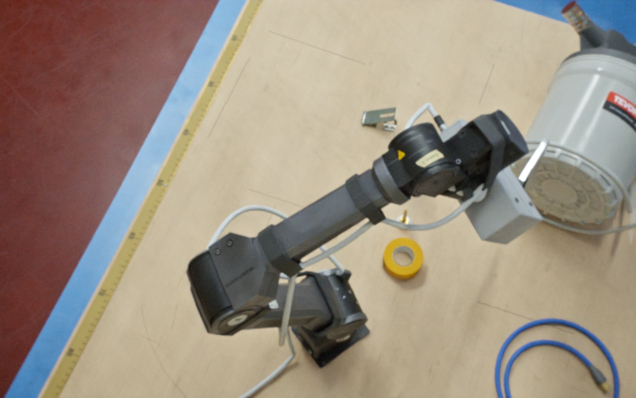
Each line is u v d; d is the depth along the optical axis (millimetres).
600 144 1333
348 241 986
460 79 1587
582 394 1373
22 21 2628
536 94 1577
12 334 2267
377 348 1396
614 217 1488
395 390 1371
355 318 1256
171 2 2663
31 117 2506
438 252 1459
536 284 1440
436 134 953
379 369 1383
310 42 1613
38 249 2355
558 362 1392
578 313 1423
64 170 2445
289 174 1510
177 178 1505
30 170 2443
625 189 1305
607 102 1360
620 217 1488
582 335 1409
